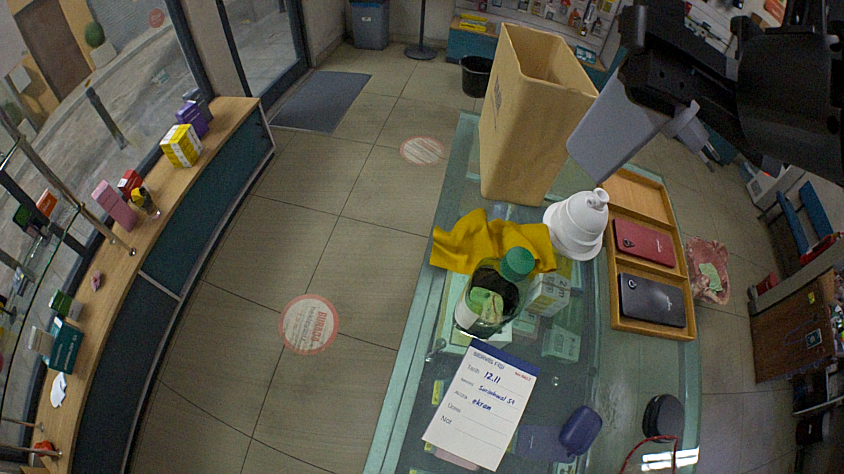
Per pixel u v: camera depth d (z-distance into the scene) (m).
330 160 1.841
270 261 1.461
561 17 2.084
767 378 0.892
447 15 2.445
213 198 1.364
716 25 1.323
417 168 1.819
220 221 1.455
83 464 0.506
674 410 0.273
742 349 1.146
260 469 0.940
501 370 0.343
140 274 0.939
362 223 1.598
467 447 0.293
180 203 1.138
